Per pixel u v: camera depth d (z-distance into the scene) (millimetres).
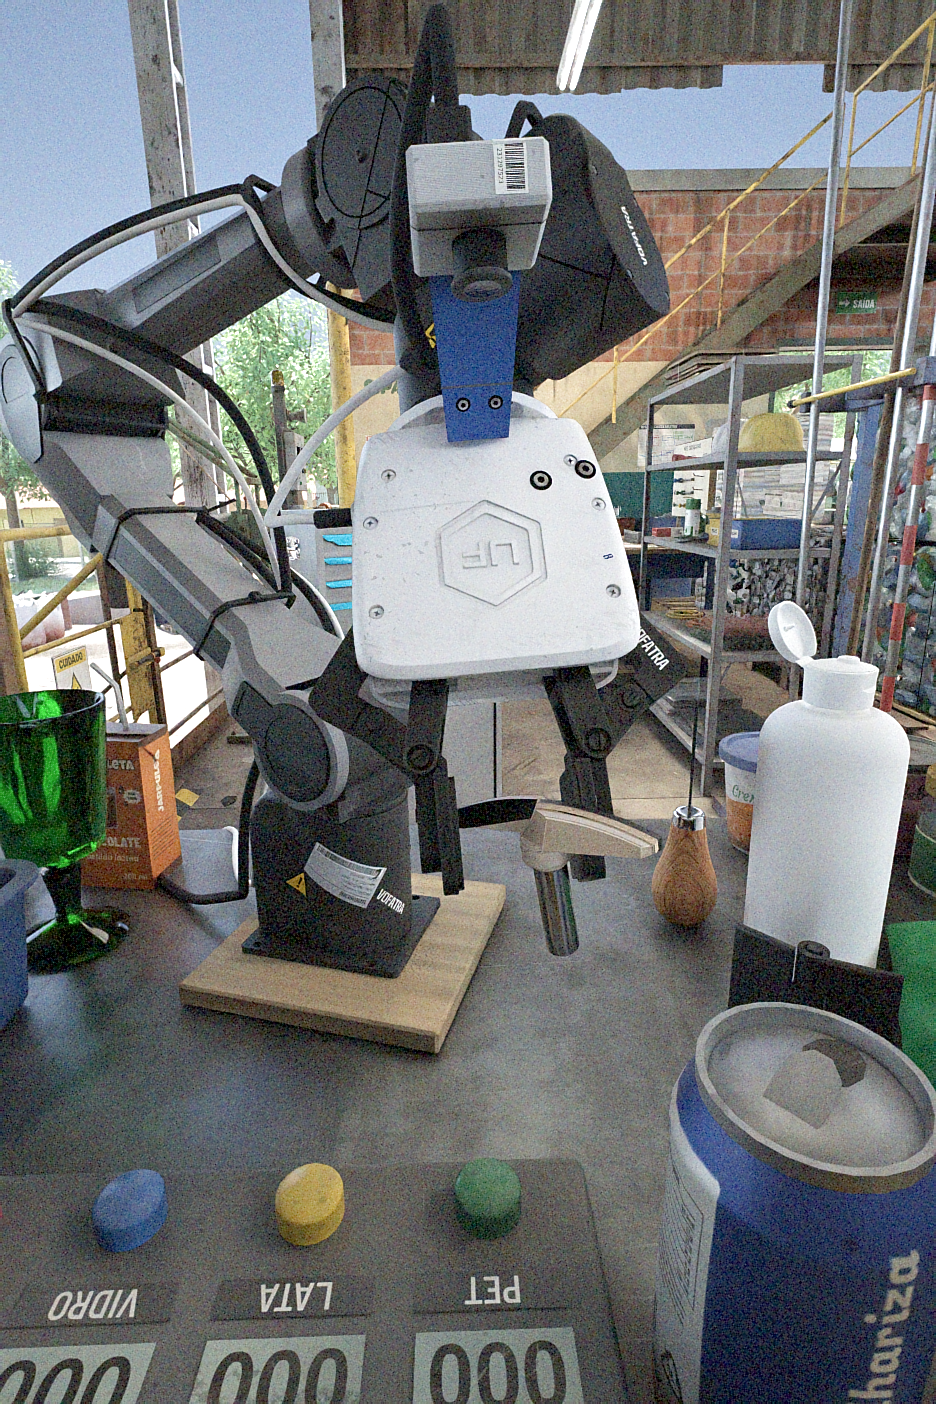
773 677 4594
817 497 5160
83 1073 347
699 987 401
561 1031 369
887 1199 155
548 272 255
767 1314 163
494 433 262
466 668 248
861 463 2361
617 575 257
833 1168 155
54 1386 195
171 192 7500
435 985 386
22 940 385
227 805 2794
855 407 2250
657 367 7691
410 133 203
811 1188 157
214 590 416
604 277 250
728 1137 169
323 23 6846
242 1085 339
